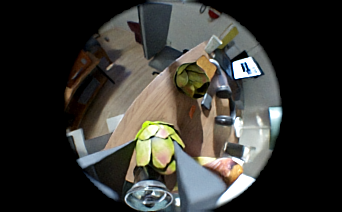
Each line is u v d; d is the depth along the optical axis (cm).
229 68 36.2
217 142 21.9
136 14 50.7
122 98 77.1
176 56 58.4
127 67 84.4
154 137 8.5
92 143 19.5
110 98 71.1
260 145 15.4
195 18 43.5
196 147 18.7
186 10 36.0
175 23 61.1
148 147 7.0
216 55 33.0
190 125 19.2
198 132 19.7
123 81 80.2
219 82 28.3
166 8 16.2
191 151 18.0
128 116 14.6
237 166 7.9
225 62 35.9
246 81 44.0
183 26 62.2
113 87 74.2
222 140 23.0
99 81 54.3
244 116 34.6
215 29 45.7
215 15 26.9
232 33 23.0
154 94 17.5
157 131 9.2
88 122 53.4
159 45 45.0
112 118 67.9
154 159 6.8
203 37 66.0
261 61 26.6
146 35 25.4
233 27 17.1
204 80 11.1
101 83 55.2
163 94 18.2
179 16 47.8
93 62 30.3
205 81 11.1
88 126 52.5
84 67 24.5
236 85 37.6
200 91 15.3
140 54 94.5
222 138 23.1
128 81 82.7
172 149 7.9
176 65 21.4
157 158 6.8
